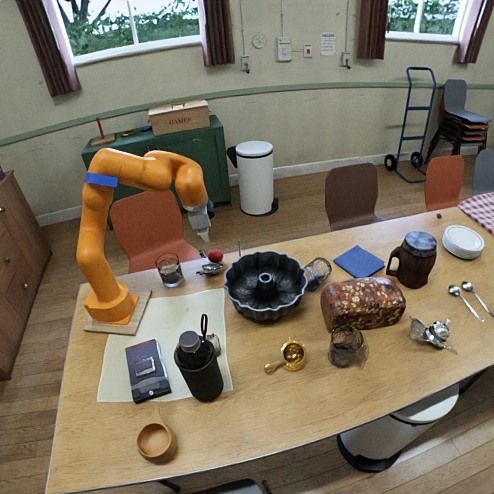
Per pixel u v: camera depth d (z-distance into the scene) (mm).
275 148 3005
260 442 648
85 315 987
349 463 1137
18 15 1757
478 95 3050
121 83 2274
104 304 901
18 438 1268
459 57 2612
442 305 902
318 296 987
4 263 1714
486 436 1122
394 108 2972
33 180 2572
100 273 833
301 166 3188
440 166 1740
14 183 1972
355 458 1142
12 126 2218
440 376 717
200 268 1135
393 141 3244
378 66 2636
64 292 2099
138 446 607
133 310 974
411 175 3145
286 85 2594
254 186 2486
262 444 644
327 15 2250
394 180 3063
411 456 1119
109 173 671
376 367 769
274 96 2657
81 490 565
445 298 922
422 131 3232
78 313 995
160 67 2273
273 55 2408
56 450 633
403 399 687
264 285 927
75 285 2151
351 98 2813
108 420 701
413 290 966
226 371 802
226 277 961
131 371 781
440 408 755
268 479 1126
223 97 2565
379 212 2604
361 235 1218
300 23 2262
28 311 1932
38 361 1637
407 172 3206
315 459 1174
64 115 2302
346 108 2875
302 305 964
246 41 2286
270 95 2643
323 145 3099
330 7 2208
